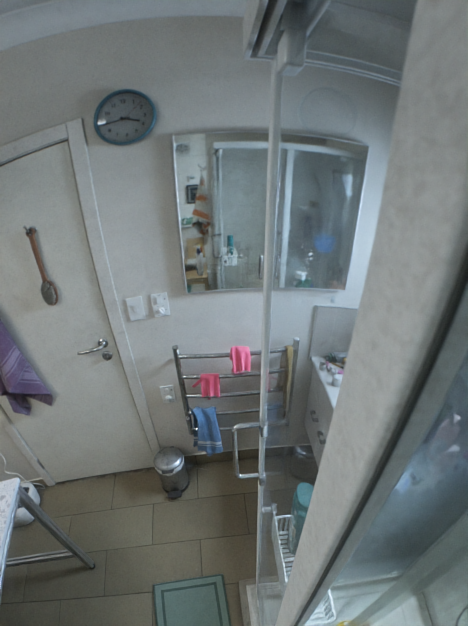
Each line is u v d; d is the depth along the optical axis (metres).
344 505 0.135
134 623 1.694
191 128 0.505
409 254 0.055
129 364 1.428
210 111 0.450
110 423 1.762
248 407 1.841
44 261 0.846
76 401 1.562
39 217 0.660
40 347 1.210
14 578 1.773
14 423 1.560
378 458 0.107
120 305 1.148
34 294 0.963
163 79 0.309
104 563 1.851
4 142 0.323
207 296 1.200
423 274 0.053
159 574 1.832
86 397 1.557
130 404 1.672
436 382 0.077
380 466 0.107
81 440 1.825
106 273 0.986
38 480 2.030
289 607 0.327
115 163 0.568
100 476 2.155
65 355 1.296
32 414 1.548
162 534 1.953
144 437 1.920
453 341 0.065
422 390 0.078
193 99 0.397
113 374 1.473
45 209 0.640
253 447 2.161
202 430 1.739
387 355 0.079
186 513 2.025
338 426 0.128
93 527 1.962
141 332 1.297
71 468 2.024
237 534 1.967
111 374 1.470
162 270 1.048
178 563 1.868
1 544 0.956
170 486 2.010
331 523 0.156
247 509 2.050
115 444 1.922
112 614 1.710
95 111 0.345
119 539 1.928
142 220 0.825
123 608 1.730
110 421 1.749
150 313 1.220
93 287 1.036
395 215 0.052
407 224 0.050
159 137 0.515
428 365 0.070
